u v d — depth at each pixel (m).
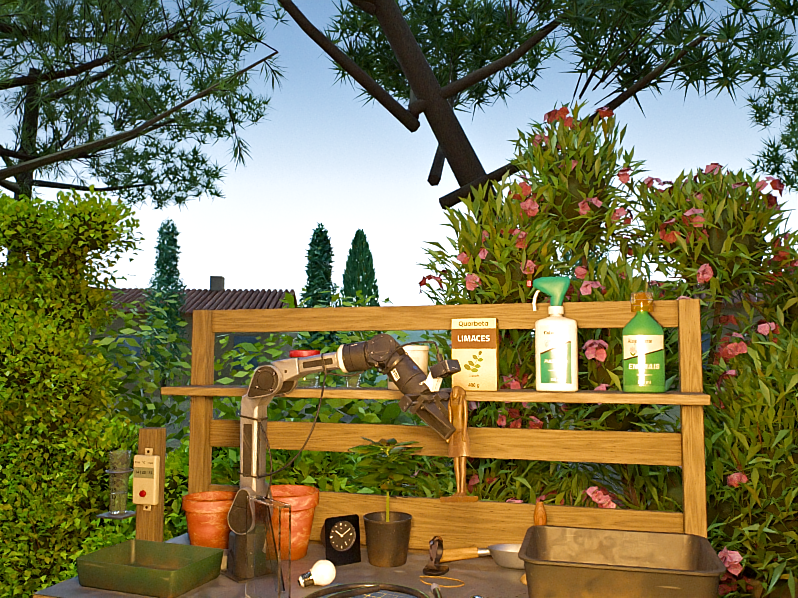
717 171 2.299
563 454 1.591
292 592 1.355
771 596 2.433
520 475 2.108
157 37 5.397
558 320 1.520
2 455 2.715
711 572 1.050
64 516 2.682
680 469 2.040
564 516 1.579
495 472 2.201
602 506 2.116
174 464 2.607
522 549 1.181
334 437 1.756
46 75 5.747
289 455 2.546
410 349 1.593
